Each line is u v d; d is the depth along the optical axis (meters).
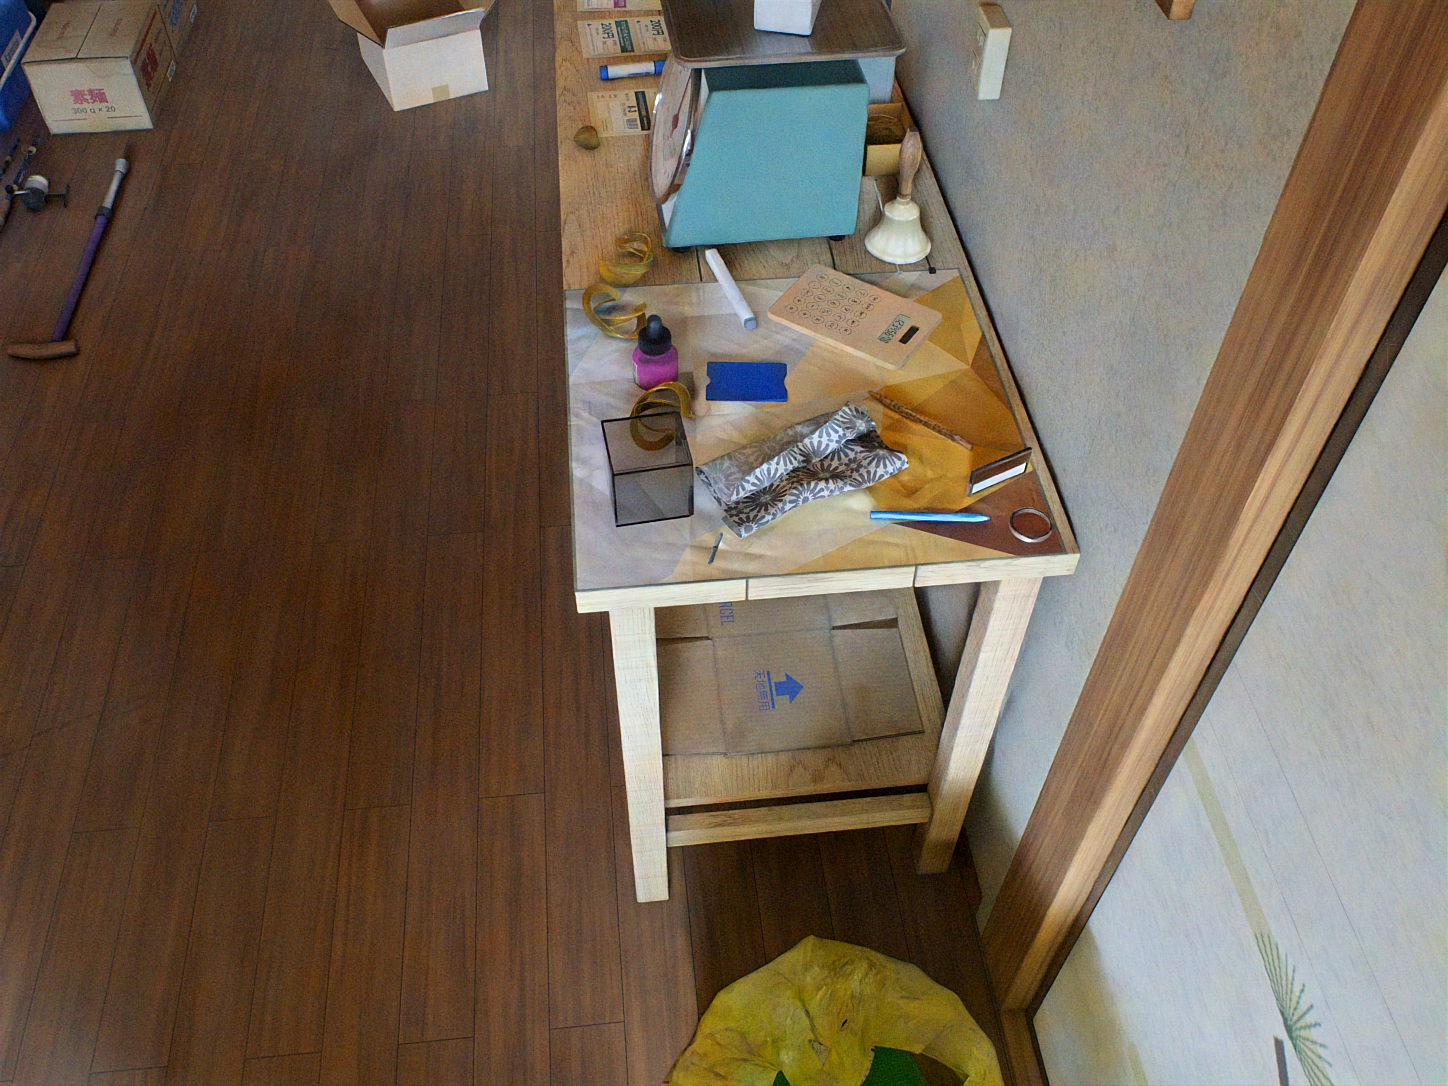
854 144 1.458
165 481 2.319
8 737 1.952
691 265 1.532
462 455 2.376
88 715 1.982
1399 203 0.724
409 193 2.940
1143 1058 1.290
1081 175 1.191
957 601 1.763
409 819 1.874
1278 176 0.843
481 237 2.830
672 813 1.889
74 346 2.526
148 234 2.821
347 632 2.099
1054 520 1.265
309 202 2.911
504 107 3.198
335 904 1.783
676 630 1.846
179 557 2.199
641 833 1.636
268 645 2.078
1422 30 0.681
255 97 3.215
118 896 1.783
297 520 2.261
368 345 2.580
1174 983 1.199
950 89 1.604
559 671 2.055
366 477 2.334
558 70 1.836
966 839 1.801
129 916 1.764
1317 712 0.911
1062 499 1.311
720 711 1.756
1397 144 0.712
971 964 1.742
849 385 1.392
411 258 2.775
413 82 3.146
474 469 2.352
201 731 1.967
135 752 1.939
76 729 1.964
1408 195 0.720
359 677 2.040
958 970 1.736
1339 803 0.890
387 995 1.698
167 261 2.756
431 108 3.190
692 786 1.687
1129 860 1.292
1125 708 1.182
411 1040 1.659
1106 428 1.178
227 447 2.380
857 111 1.425
